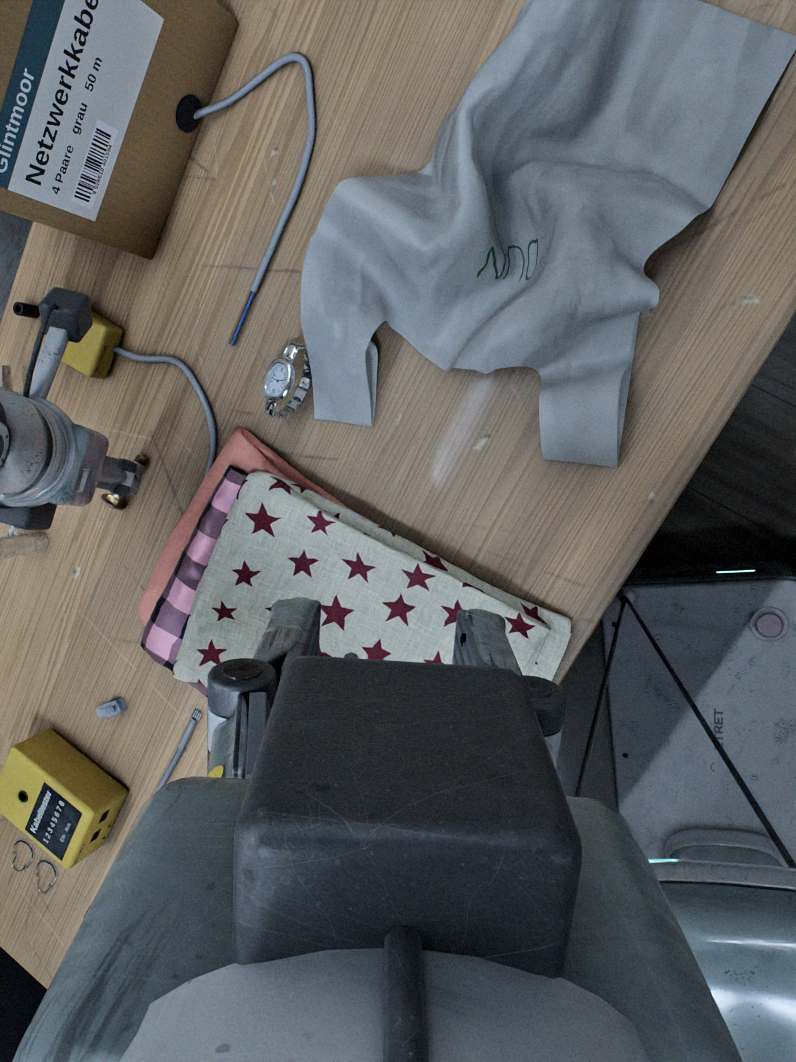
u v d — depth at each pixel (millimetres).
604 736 1189
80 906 770
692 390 508
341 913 66
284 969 66
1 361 714
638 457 525
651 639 938
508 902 66
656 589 1071
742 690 1048
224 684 155
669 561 1271
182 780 103
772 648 1028
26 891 794
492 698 88
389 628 580
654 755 1102
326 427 605
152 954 74
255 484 582
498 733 81
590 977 76
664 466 520
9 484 394
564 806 70
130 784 725
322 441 608
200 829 93
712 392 504
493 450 560
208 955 75
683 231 497
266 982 65
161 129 576
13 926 808
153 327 650
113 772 731
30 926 799
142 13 510
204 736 687
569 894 66
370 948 67
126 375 666
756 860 1010
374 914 66
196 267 628
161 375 653
